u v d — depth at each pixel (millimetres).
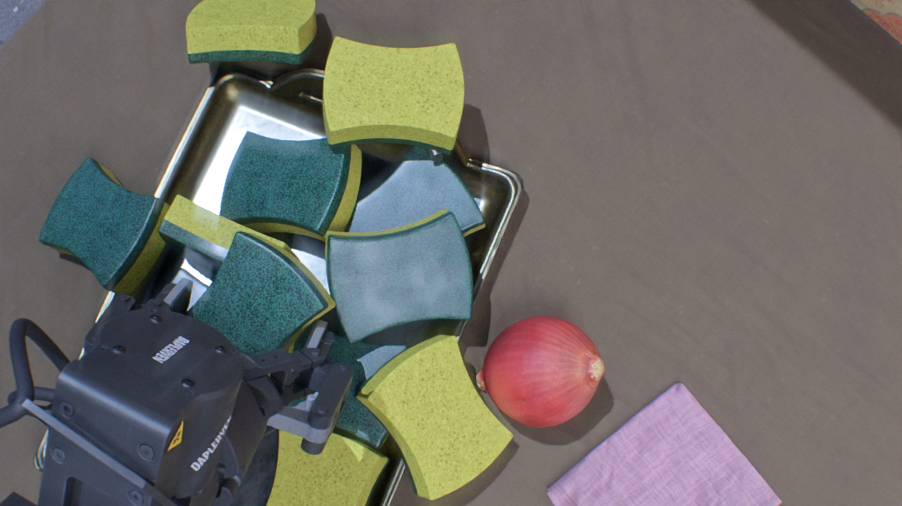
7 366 644
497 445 605
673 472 624
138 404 318
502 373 583
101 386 319
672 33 693
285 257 552
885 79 686
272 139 635
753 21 695
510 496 626
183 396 332
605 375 642
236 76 667
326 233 604
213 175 666
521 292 654
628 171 671
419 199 625
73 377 319
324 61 689
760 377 641
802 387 639
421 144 613
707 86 684
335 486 586
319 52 691
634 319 650
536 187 669
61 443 327
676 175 670
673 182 669
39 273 658
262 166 630
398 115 593
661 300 652
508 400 584
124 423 316
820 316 649
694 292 653
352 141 606
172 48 693
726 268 656
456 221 592
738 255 658
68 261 660
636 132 677
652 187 669
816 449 630
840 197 667
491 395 601
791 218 664
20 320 352
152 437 315
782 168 671
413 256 591
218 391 343
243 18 640
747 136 676
